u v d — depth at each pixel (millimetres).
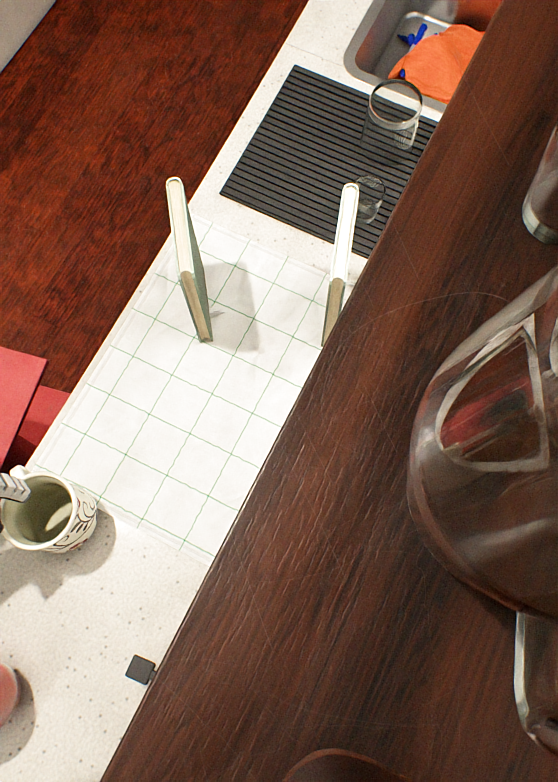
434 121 1078
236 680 285
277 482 309
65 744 825
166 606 869
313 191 1039
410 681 284
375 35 1188
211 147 2141
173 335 979
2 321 1972
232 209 1041
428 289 337
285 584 296
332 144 1069
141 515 902
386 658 286
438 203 351
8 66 2234
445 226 347
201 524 898
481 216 349
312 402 320
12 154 2138
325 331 920
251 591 295
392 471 310
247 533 302
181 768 276
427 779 274
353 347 328
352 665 286
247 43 2256
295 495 307
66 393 1889
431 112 1088
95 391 955
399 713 280
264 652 288
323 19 1144
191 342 975
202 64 2233
